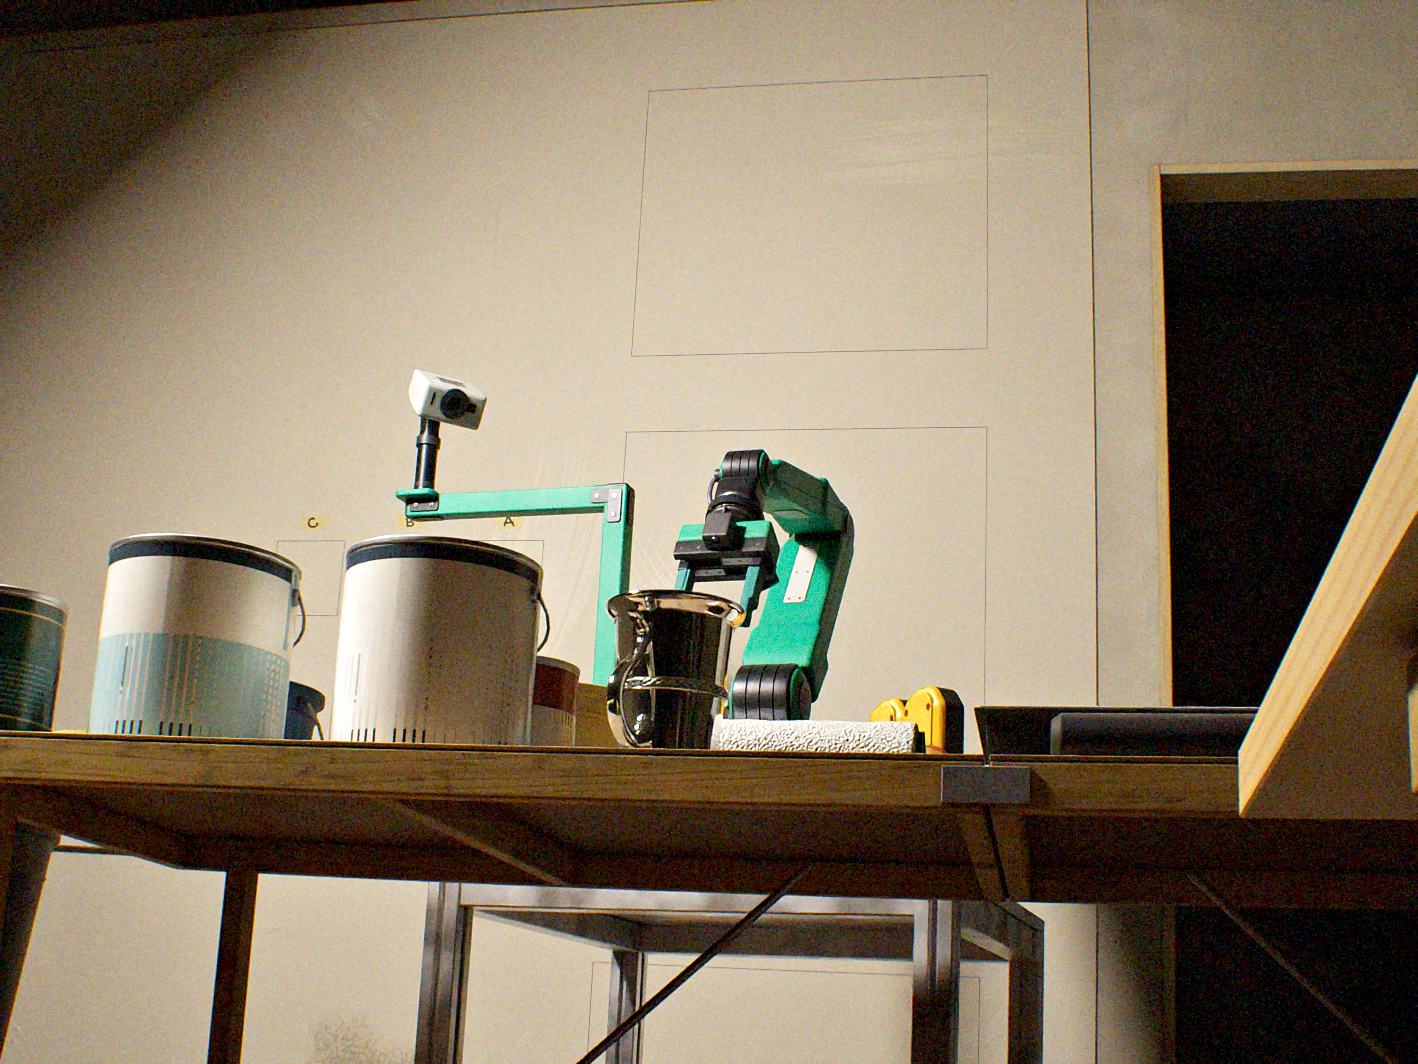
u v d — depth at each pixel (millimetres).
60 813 1653
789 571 2409
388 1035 2902
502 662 1398
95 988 3018
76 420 3326
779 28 3264
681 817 1553
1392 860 1601
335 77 3420
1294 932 5695
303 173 3375
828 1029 2775
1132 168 3065
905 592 2938
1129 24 3139
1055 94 3126
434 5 3419
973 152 3125
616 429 3112
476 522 3115
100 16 4756
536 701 1556
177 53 3510
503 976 2893
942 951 1796
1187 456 6181
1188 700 5959
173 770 1339
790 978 2807
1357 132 3005
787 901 1865
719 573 2102
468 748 1300
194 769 1336
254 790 1327
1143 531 2893
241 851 1887
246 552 1448
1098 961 2728
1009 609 2898
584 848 1788
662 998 1502
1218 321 6289
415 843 1832
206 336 3319
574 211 3242
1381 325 6173
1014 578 2910
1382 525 520
